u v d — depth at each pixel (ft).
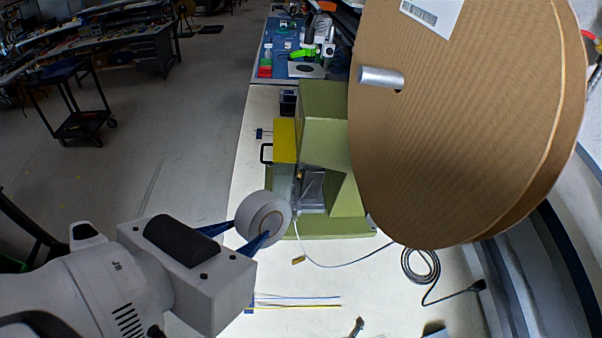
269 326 1.444
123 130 7.042
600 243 0.376
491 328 1.140
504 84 0.273
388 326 1.466
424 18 0.468
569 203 0.515
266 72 4.124
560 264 0.872
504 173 0.282
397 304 1.593
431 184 0.486
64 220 4.388
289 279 1.719
